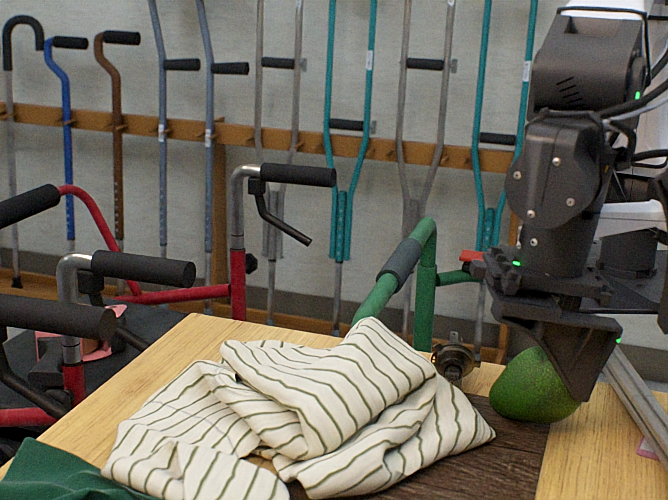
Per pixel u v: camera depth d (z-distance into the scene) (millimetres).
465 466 724
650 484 708
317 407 691
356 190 2693
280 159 2743
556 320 684
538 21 2368
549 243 698
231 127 2610
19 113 2841
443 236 2648
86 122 2769
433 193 2616
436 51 2482
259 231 2848
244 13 2632
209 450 687
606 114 617
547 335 708
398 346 770
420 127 2566
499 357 2527
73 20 2827
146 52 2778
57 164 3023
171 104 2807
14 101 2999
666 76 904
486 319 2687
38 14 2862
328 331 2731
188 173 2866
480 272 771
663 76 895
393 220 2684
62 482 690
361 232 2731
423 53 2495
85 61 2860
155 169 2902
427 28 2470
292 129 2531
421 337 1430
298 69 2482
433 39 2474
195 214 2906
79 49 2688
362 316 1009
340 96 2615
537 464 729
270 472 686
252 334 952
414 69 2518
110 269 1051
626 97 658
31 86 2958
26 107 2825
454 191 2593
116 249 1644
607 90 654
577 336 709
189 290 1610
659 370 2554
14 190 2897
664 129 952
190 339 937
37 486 665
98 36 2646
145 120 2698
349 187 2519
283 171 1459
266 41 2637
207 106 2593
